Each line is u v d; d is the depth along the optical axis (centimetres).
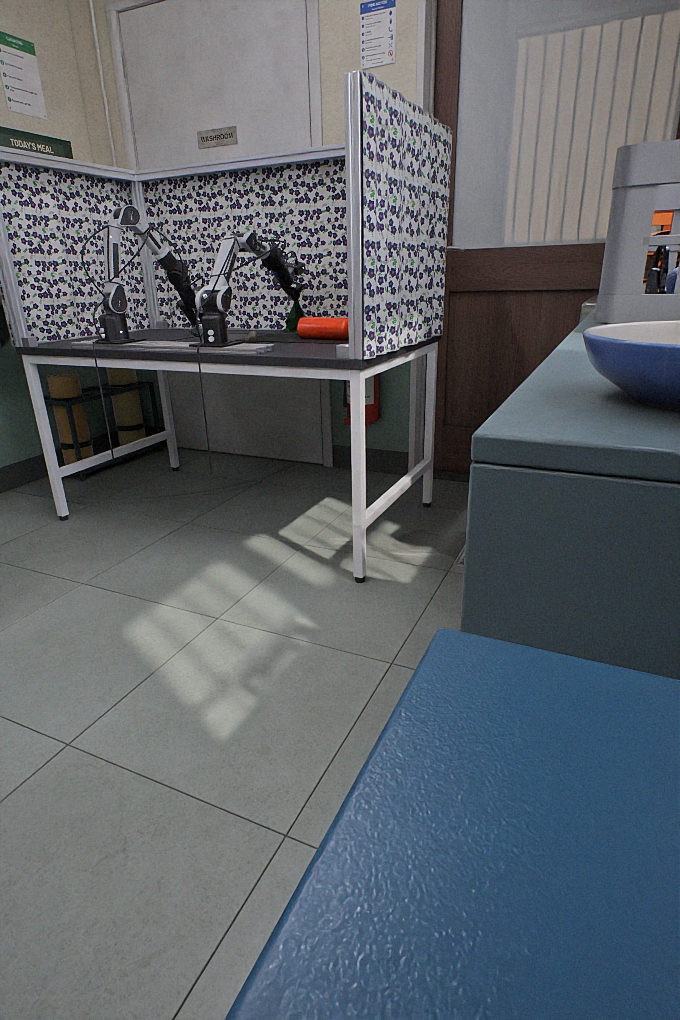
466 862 7.8
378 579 193.2
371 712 135.0
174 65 267.7
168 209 259.9
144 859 102.4
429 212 190.8
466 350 268.6
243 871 99.8
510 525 23.4
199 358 180.6
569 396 28.7
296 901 7.4
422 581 191.2
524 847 8.0
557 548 23.0
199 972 85.5
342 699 139.3
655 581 21.8
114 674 150.6
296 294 237.8
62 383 285.3
